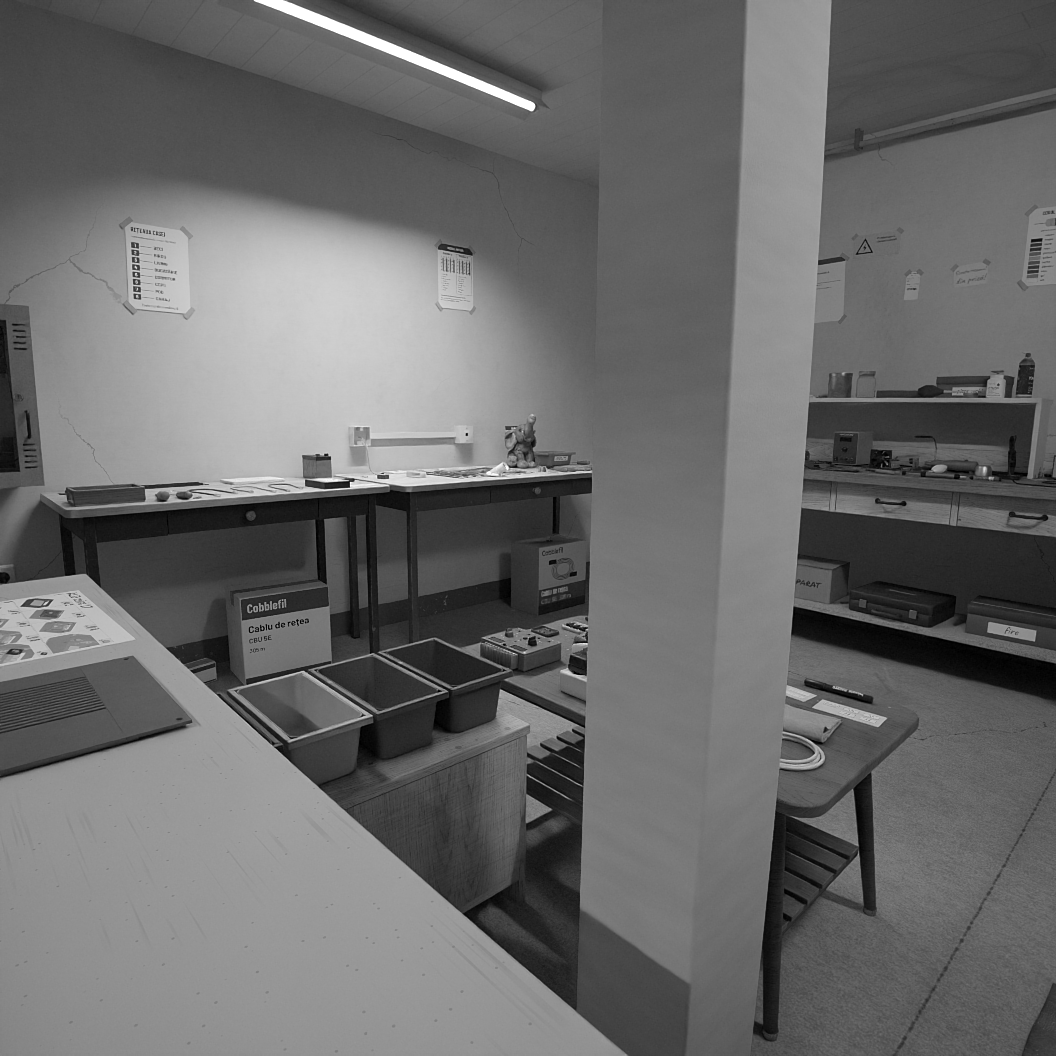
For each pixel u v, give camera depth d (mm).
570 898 1423
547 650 1528
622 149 806
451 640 3061
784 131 751
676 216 762
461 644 3009
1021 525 2278
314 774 1101
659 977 901
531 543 3511
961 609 2949
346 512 2486
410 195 3055
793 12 736
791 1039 1085
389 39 2175
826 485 2768
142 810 440
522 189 3487
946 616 2726
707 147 724
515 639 1576
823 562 3075
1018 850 1569
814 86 785
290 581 2710
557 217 3676
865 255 3084
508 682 1441
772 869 1074
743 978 975
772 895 1075
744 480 784
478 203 3313
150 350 2424
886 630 3197
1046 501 2217
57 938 327
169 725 547
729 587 792
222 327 2584
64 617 849
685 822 843
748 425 775
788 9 728
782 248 778
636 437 838
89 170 2219
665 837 869
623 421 850
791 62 745
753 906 961
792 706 1324
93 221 2248
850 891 1440
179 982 304
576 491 3237
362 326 2982
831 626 3310
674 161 756
